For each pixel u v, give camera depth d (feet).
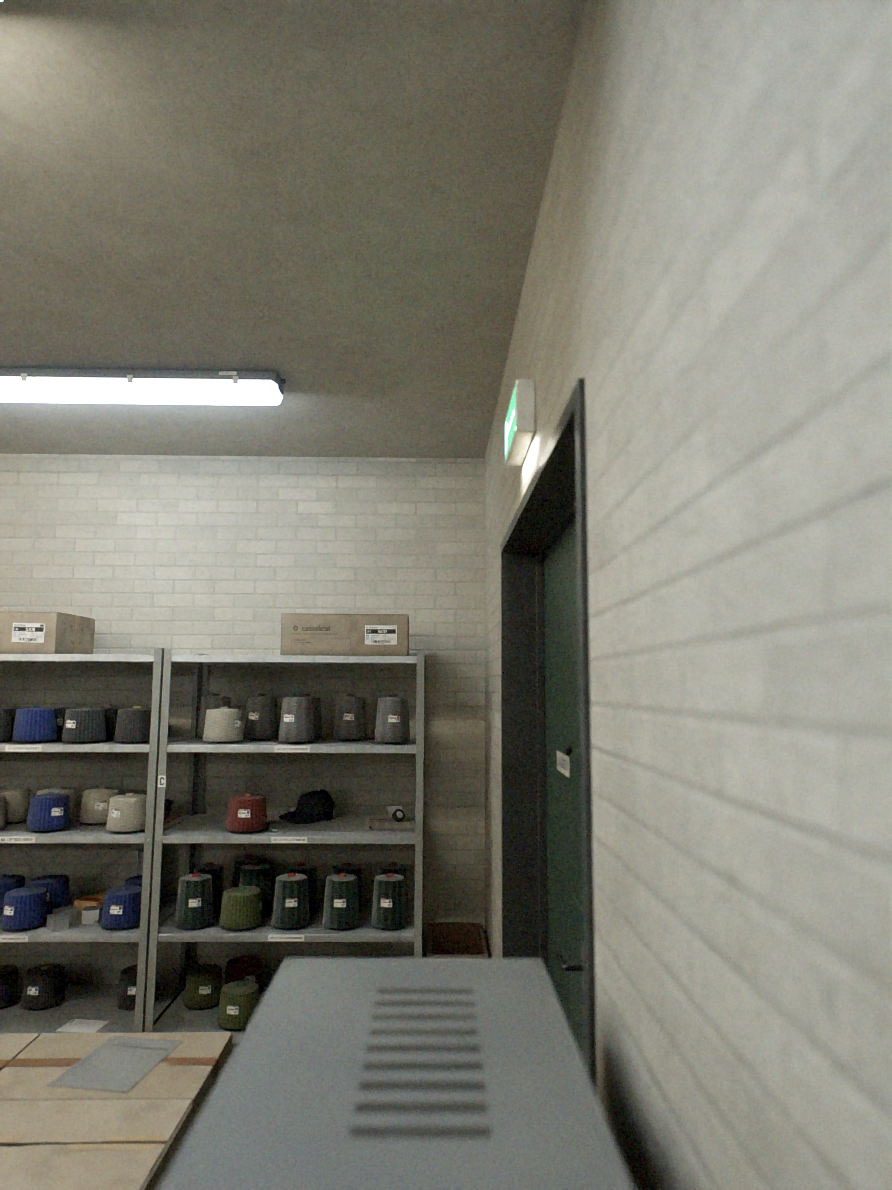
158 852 11.413
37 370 10.244
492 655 12.037
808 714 1.869
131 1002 11.956
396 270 7.851
